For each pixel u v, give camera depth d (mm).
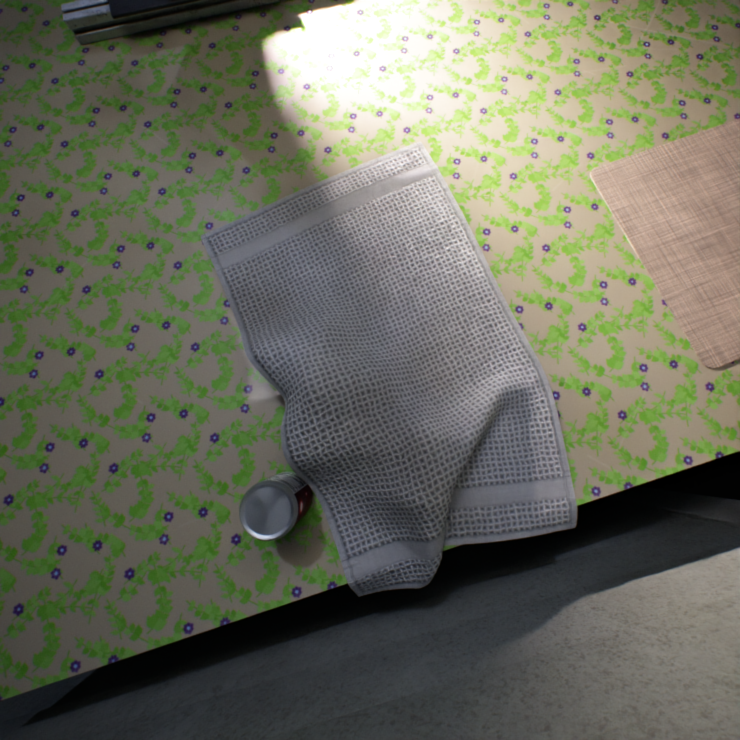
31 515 491
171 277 568
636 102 647
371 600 674
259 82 651
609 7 695
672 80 658
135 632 462
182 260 574
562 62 665
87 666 453
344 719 380
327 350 469
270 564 480
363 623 587
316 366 449
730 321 556
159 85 648
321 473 469
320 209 592
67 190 600
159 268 571
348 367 463
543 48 672
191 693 518
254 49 667
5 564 478
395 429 464
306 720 401
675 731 275
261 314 548
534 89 651
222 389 530
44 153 616
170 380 532
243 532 488
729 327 554
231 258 573
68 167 610
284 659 543
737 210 599
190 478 503
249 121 632
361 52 667
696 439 519
